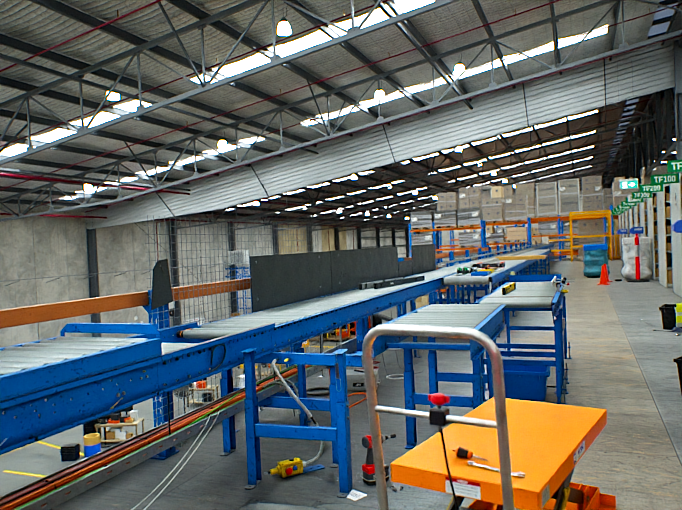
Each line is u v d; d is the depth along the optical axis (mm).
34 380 1941
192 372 2767
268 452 3554
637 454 3267
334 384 3312
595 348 6355
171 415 3588
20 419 1922
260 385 3555
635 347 6315
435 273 8400
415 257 8676
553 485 1700
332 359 3272
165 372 2590
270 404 3457
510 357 6071
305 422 3791
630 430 3669
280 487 3027
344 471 2917
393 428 3911
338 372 2882
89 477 2196
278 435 3018
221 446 3700
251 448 3063
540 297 4442
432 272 8680
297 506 2783
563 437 2009
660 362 5539
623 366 5439
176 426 2804
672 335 6944
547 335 7323
